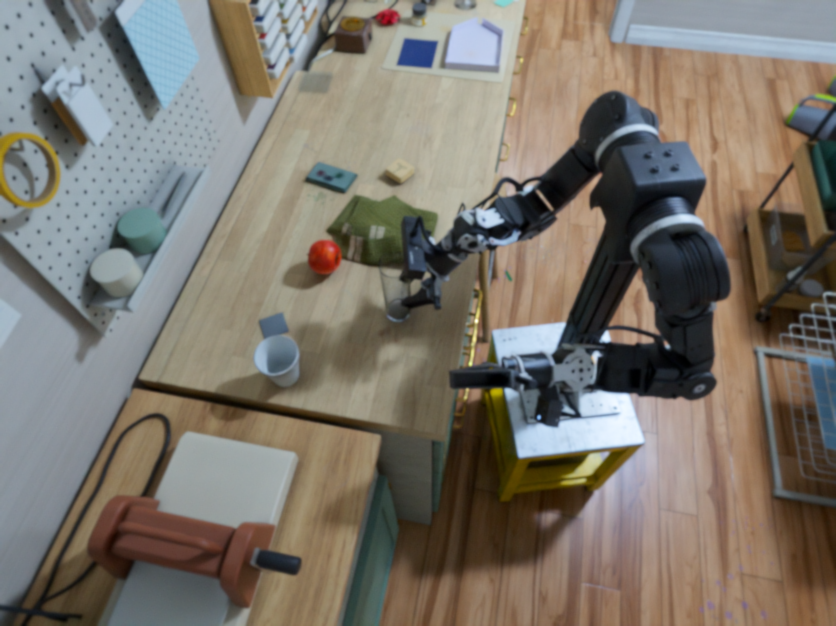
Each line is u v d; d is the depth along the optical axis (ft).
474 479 5.908
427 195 4.251
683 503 5.738
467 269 3.874
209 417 3.330
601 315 3.646
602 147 2.936
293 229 4.096
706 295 2.449
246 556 2.486
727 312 6.943
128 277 2.849
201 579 2.691
